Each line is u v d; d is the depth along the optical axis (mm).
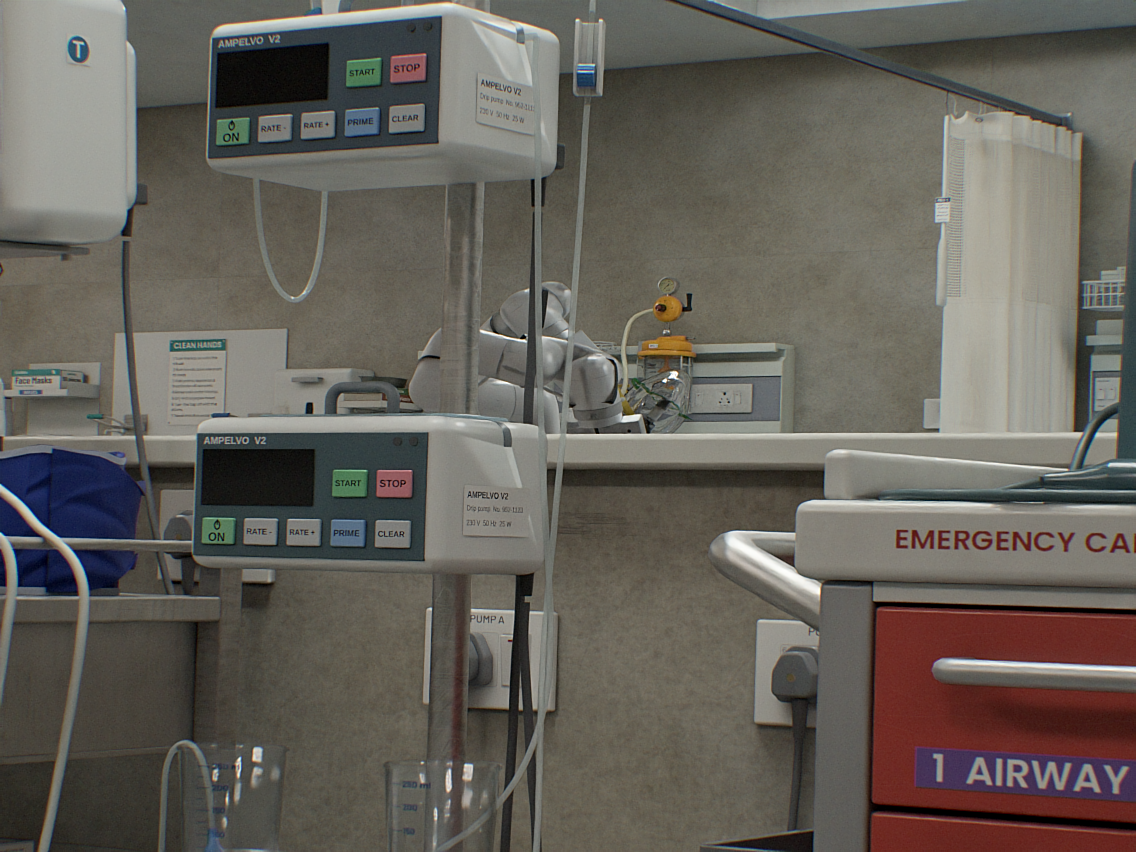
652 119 7742
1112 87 7046
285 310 8370
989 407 6685
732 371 7491
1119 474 1429
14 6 2222
